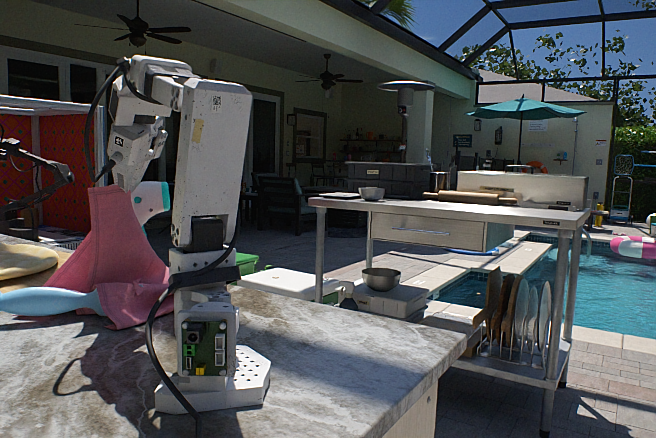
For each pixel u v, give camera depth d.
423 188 2.633
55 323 0.561
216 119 0.404
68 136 2.439
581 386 2.484
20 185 2.551
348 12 6.504
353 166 2.677
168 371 0.448
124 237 0.606
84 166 2.387
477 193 2.353
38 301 0.551
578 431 2.054
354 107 13.213
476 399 2.328
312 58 9.975
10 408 0.371
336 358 0.491
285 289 2.701
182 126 0.406
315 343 0.530
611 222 9.776
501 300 2.176
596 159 10.291
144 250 0.638
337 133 13.403
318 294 2.520
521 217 1.927
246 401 0.390
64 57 6.934
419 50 8.621
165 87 0.430
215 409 0.382
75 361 0.461
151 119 0.551
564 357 2.213
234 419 0.370
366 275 2.553
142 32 6.150
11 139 2.100
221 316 0.370
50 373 0.434
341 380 0.442
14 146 2.089
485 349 2.291
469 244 2.060
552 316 1.938
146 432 0.348
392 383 0.439
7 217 2.126
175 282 0.413
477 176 2.418
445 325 2.426
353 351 0.510
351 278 4.649
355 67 10.820
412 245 6.561
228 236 0.452
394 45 7.932
